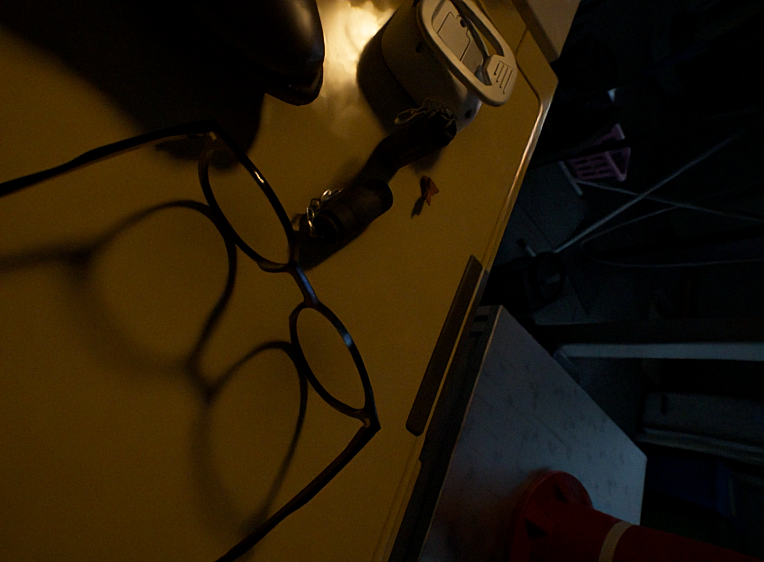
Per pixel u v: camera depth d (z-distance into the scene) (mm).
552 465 566
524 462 529
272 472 201
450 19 275
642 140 1007
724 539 2118
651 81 3465
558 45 478
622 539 461
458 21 280
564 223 2332
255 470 196
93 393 162
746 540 2335
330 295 231
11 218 153
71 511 155
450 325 286
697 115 3409
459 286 298
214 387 189
